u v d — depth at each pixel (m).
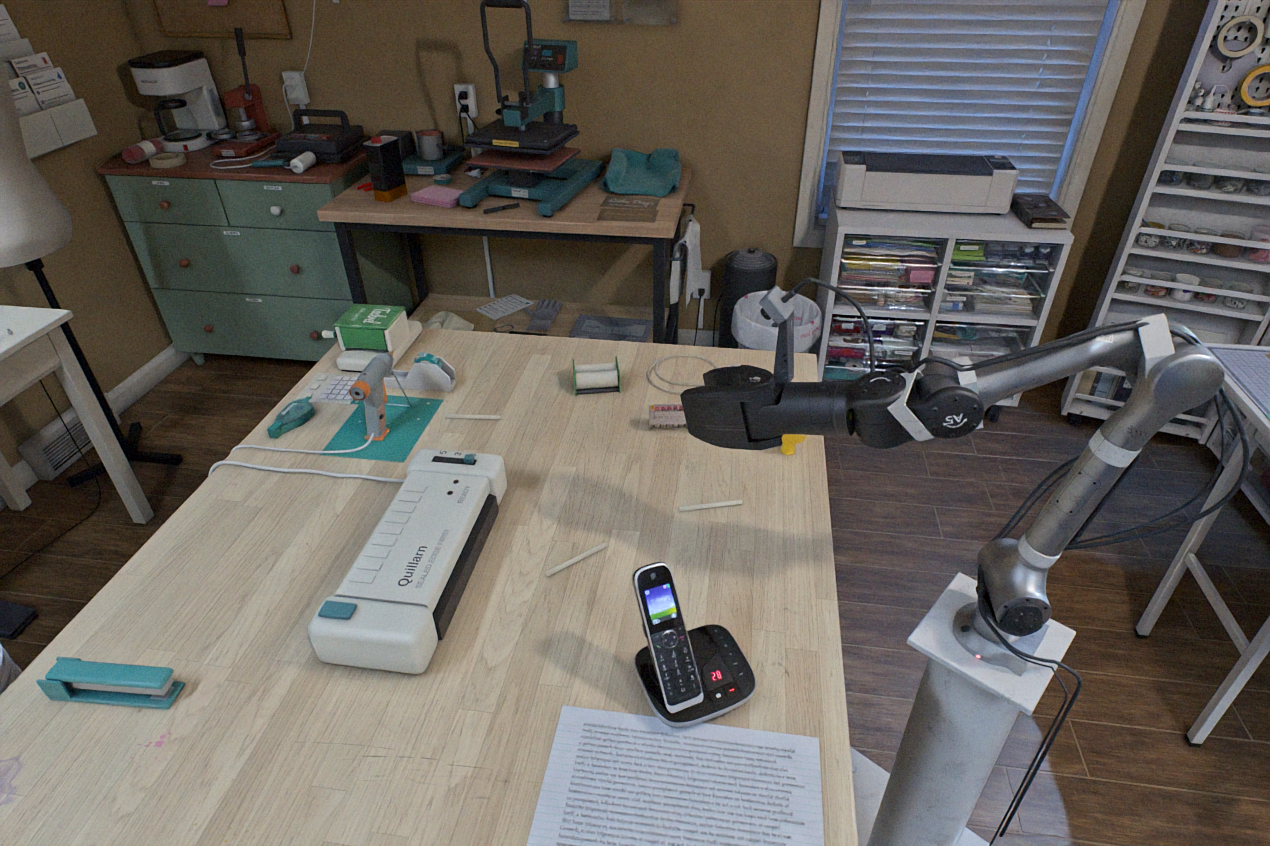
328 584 1.049
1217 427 2.600
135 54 2.938
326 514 1.166
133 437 2.804
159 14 2.871
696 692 0.866
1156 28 2.446
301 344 3.085
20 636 2.099
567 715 0.880
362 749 0.848
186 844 0.766
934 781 1.184
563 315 3.162
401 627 0.893
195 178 2.731
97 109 2.788
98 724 0.876
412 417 1.373
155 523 2.468
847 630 2.096
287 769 0.830
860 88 2.709
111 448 2.299
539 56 2.575
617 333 3.009
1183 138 2.318
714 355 1.549
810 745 0.847
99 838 0.771
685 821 0.780
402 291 3.306
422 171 2.809
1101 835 1.642
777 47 2.637
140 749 0.850
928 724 1.145
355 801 0.800
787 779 0.815
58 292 2.688
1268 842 1.627
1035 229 2.492
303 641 0.970
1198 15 2.411
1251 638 2.064
